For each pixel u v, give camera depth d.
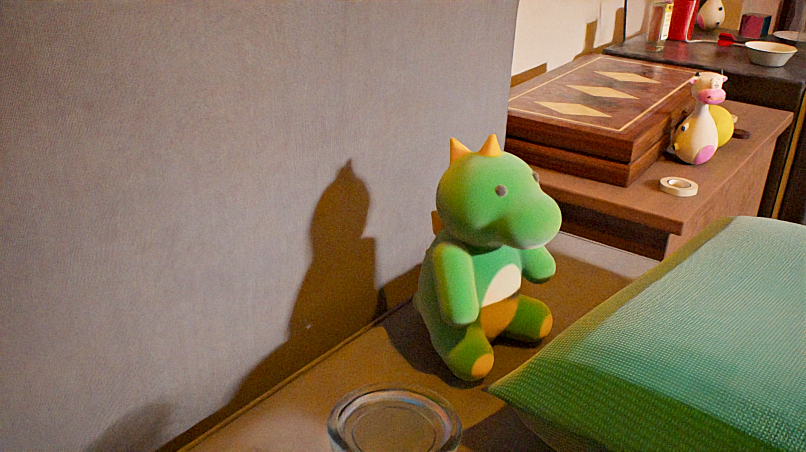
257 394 0.673
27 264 0.457
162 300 0.551
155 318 0.550
